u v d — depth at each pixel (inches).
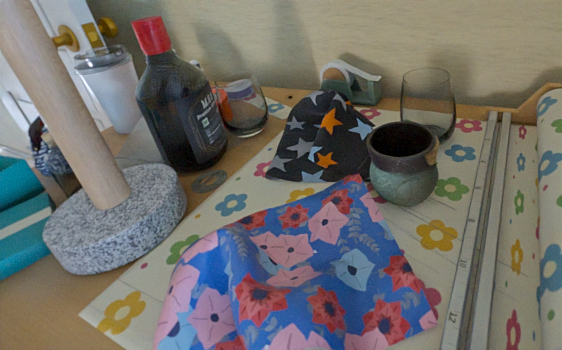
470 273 11.35
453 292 10.78
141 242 14.43
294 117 22.75
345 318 10.62
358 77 27.43
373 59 26.05
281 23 28.42
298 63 29.58
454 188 15.81
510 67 21.82
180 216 16.23
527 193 14.92
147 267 14.08
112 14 38.55
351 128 20.36
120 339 11.51
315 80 29.60
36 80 12.42
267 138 22.21
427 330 10.48
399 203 14.51
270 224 15.21
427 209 14.88
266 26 29.29
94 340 11.61
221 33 32.13
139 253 14.48
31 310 13.00
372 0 23.92
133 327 11.83
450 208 14.76
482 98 23.60
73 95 13.41
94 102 31.78
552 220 10.99
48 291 13.68
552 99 17.28
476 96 23.72
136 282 13.49
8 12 11.48
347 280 12.00
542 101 17.96
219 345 10.44
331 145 19.23
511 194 15.01
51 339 11.85
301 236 14.32
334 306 10.65
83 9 26.85
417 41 23.82
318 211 15.08
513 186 15.43
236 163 20.08
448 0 21.64
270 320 9.59
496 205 13.75
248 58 32.04
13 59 11.98
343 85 24.48
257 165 19.60
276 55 30.30
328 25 26.46
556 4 19.15
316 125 22.62
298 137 21.12
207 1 31.05
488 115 20.64
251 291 10.31
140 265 14.23
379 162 14.15
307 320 9.75
